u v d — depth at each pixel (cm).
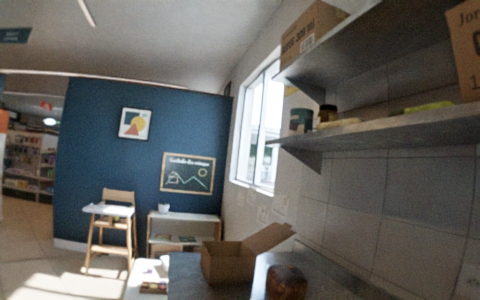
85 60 299.9
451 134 35.1
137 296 108.1
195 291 65.3
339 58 72.6
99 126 245.4
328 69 82.8
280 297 61.4
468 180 40.1
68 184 231.6
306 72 88.9
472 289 31.4
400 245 57.0
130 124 256.5
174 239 252.9
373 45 59.8
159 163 267.4
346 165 86.9
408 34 49.3
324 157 101.8
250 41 240.1
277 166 148.6
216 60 298.0
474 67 24.1
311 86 101.2
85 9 168.6
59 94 506.2
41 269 163.6
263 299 64.8
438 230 46.1
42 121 896.1
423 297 44.5
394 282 55.4
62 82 405.6
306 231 107.2
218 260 71.3
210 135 287.0
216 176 288.3
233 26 212.8
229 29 219.0
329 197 94.6
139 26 215.1
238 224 213.1
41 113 841.4
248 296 66.0
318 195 102.5
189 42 251.6
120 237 249.7
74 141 235.2
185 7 183.7
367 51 64.0
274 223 96.2
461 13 24.6
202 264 81.7
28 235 222.4
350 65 76.0
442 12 36.2
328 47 66.9
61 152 229.5
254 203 179.8
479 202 36.3
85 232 236.0
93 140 242.9
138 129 259.4
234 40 241.1
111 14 188.3
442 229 45.0
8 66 287.9
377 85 73.6
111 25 209.0
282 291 61.3
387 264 59.8
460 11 24.7
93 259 222.4
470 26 23.5
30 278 141.9
